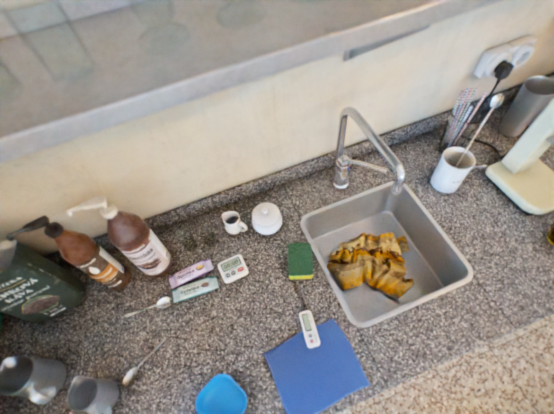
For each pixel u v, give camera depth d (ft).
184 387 2.511
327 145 3.297
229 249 3.115
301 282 2.877
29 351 2.768
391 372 2.438
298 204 3.315
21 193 2.418
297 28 1.455
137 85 1.338
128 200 2.883
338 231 3.695
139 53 1.467
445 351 2.480
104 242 3.143
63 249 2.333
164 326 2.778
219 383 2.473
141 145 2.477
